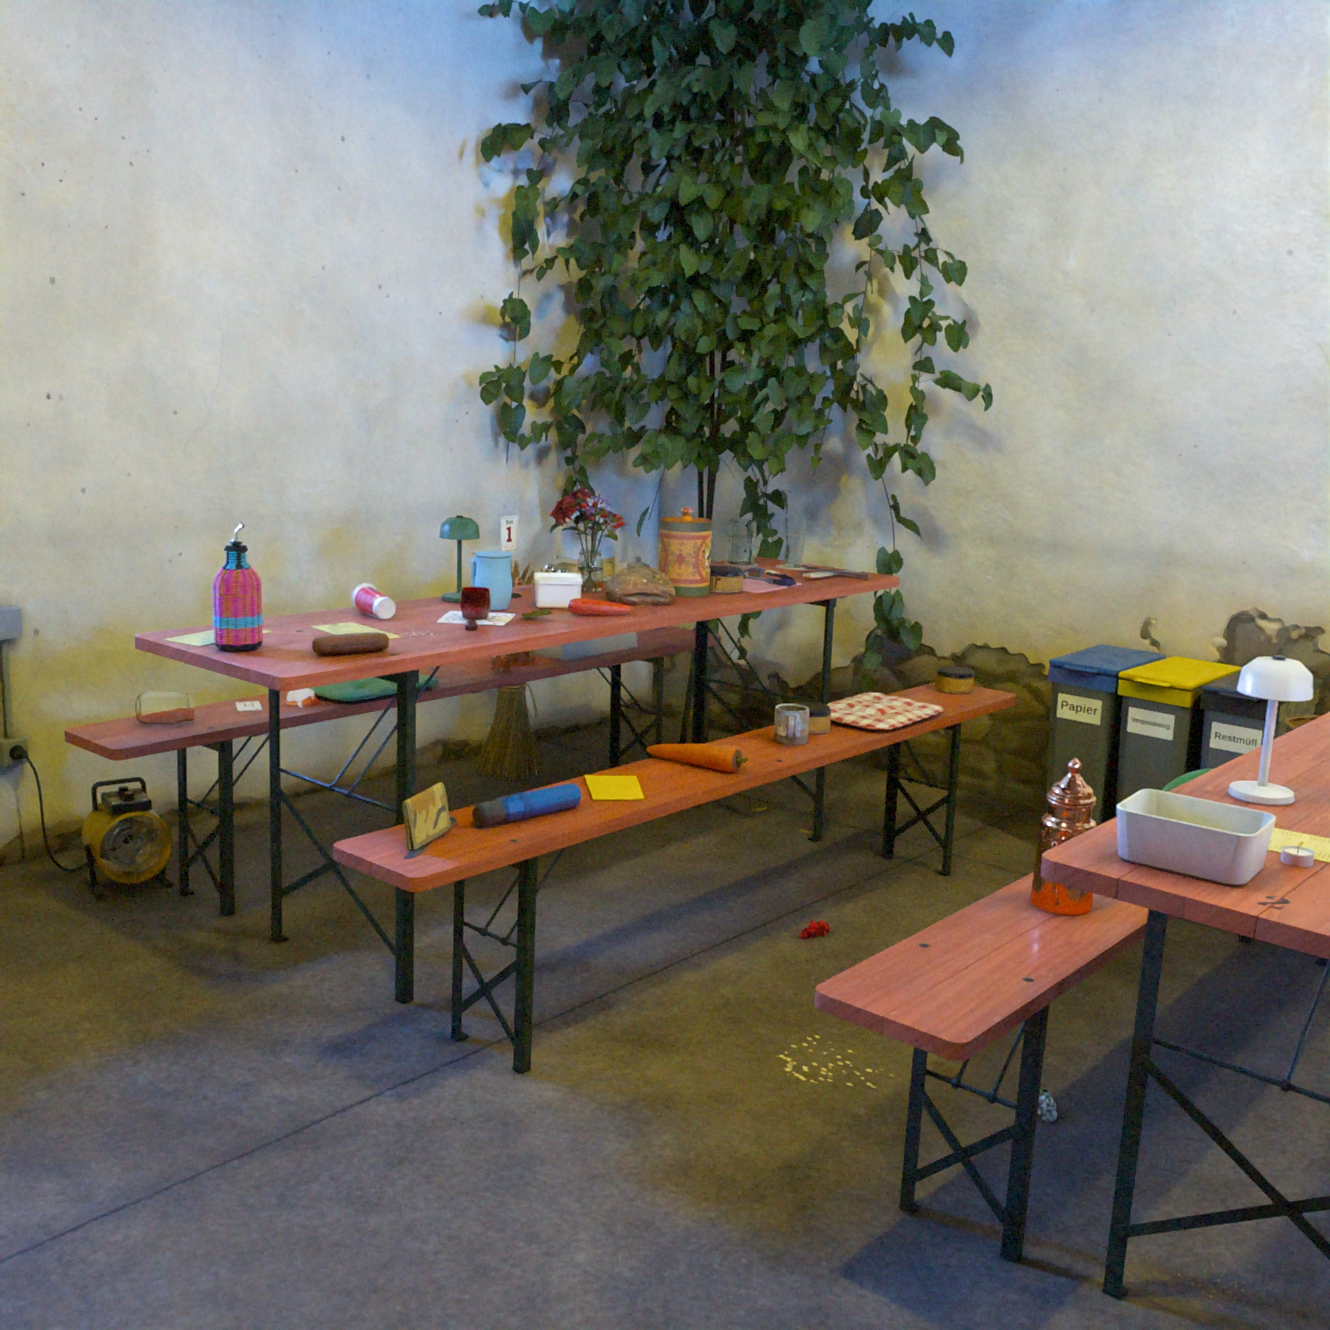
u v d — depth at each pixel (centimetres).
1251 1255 227.1
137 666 396.2
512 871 386.8
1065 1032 302.8
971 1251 225.5
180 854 359.6
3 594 364.7
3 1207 227.7
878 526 486.9
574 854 402.0
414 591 466.3
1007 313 444.6
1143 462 422.5
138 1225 224.3
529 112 469.9
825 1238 227.5
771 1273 218.1
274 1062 277.6
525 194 448.1
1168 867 174.9
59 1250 217.4
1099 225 421.6
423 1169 242.7
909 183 421.6
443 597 354.2
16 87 346.3
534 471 498.4
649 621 340.7
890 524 483.6
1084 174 422.6
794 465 506.6
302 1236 223.1
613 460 528.2
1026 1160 219.5
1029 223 435.9
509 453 488.1
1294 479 394.8
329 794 448.9
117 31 362.6
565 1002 308.4
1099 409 429.2
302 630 309.7
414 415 454.6
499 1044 288.3
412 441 455.7
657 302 472.5
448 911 357.0
